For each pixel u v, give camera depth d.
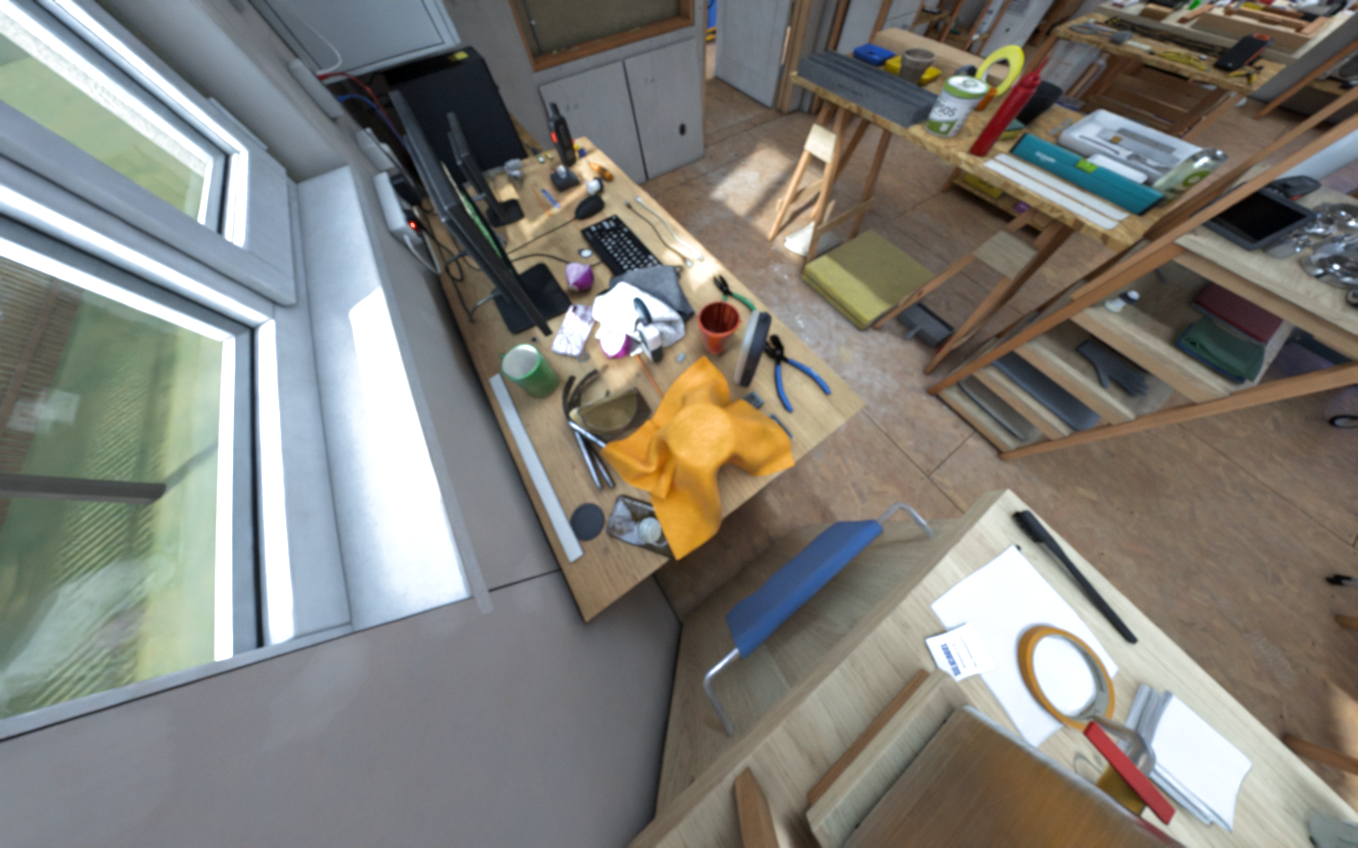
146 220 0.314
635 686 0.507
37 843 0.088
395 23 0.813
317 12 0.734
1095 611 0.326
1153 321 0.797
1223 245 0.615
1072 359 0.956
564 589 0.488
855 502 1.224
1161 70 2.835
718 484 0.545
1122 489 1.207
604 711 0.392
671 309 0.647
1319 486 1.183
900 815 0.212
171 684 0.188
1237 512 1.154
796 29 2.140
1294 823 0.253
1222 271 0.621
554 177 0.928
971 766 0.210
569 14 1.502
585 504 0.535
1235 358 0.706
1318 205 0.648
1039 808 0.171
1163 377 0.771
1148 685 0.297
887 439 1.330
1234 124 2.386
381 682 0.196
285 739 0.145
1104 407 0.905
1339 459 1.226
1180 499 1.182
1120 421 0.890
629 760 0.377
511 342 0.692
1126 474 1.231
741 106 2.656
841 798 0.240
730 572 1.133
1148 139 0.869
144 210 0.314
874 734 0.282
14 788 0.090
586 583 0.484
